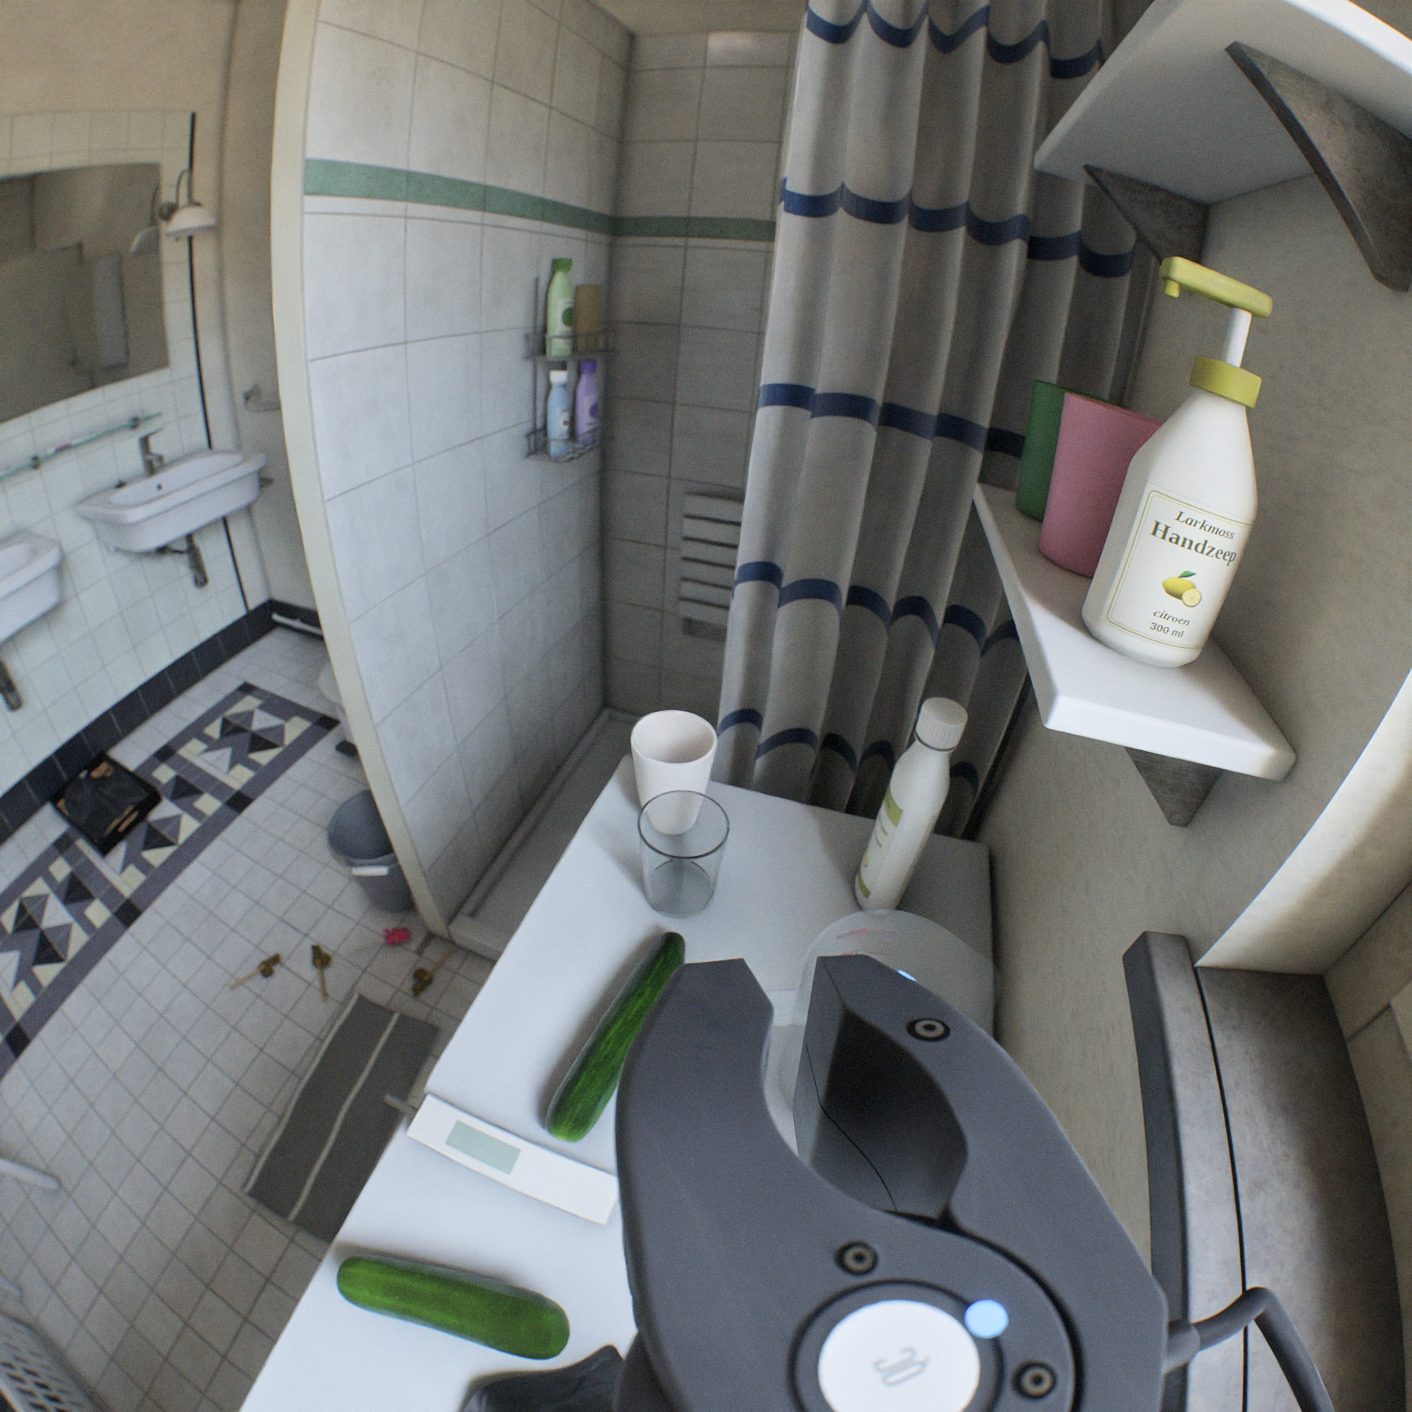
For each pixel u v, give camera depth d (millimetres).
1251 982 214
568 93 890
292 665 2164
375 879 1253
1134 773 355
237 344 1690
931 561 633
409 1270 219
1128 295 432
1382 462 152
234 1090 856
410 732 1053
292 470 723
